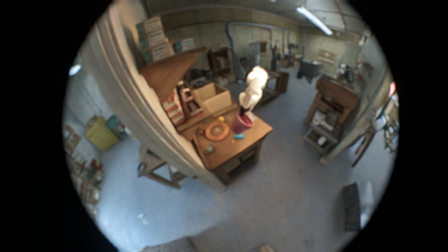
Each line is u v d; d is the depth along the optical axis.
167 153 0.393
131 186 1.330
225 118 1.171
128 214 0.892
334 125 1.237
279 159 1.554
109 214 0.722
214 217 1.042
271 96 2.726
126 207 0.983
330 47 3.468
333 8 0.902
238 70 3.574
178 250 0.511
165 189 1.353
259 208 1.071
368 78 0.634
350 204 0.580
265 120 2.273
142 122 0.254
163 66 0.298
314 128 1.381
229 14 2.478
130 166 1.690
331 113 1.121
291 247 0.575
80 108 1.112
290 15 2.887
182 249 0.562
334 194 0.877
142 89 0.224
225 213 1.076
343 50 2.857
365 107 0.551
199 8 1.937
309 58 5.138
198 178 0.681
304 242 0.566
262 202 1.124
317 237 0.543
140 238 0.631
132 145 2.206
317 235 0.565
